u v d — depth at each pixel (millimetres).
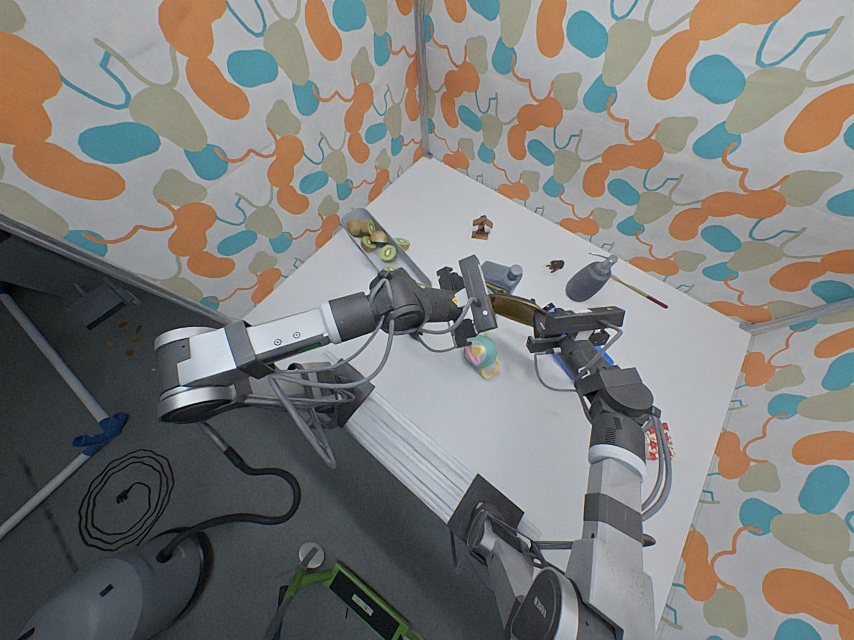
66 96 350
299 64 542
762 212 570
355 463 1374
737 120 494
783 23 396
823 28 380
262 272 756
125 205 454
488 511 534
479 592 1183
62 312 1694
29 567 1216
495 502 596
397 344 762
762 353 709
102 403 1486
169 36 390
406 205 958
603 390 362
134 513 1293
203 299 661
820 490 457
